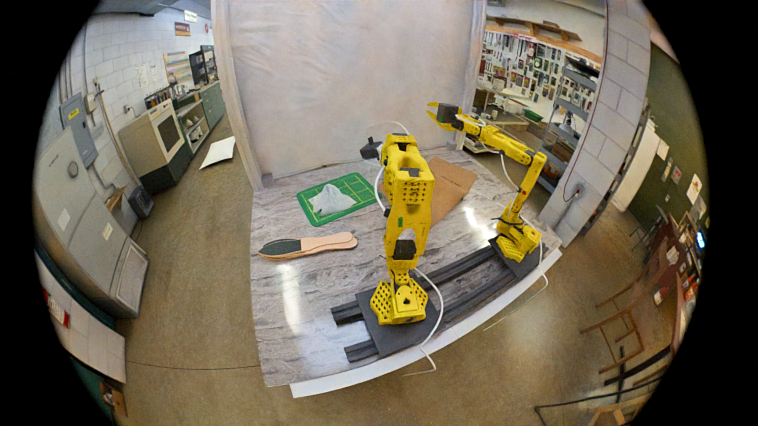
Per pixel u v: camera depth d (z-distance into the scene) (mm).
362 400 694
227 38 345
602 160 830
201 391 552
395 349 311
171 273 1075
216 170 2108
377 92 675
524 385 628
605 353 520
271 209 617
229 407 541
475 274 458
